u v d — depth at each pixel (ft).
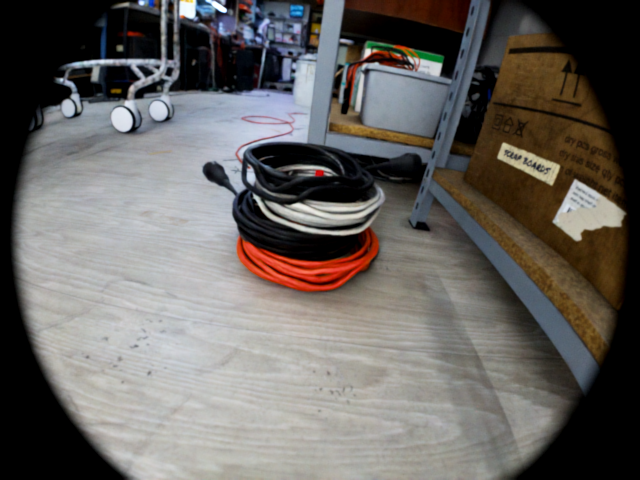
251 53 13.812
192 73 11.051
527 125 1.069
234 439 0.641
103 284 1.018
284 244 1.085
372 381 0.846
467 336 1.066
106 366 0.735
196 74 11.088
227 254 1.327
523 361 0.974
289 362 0.867
